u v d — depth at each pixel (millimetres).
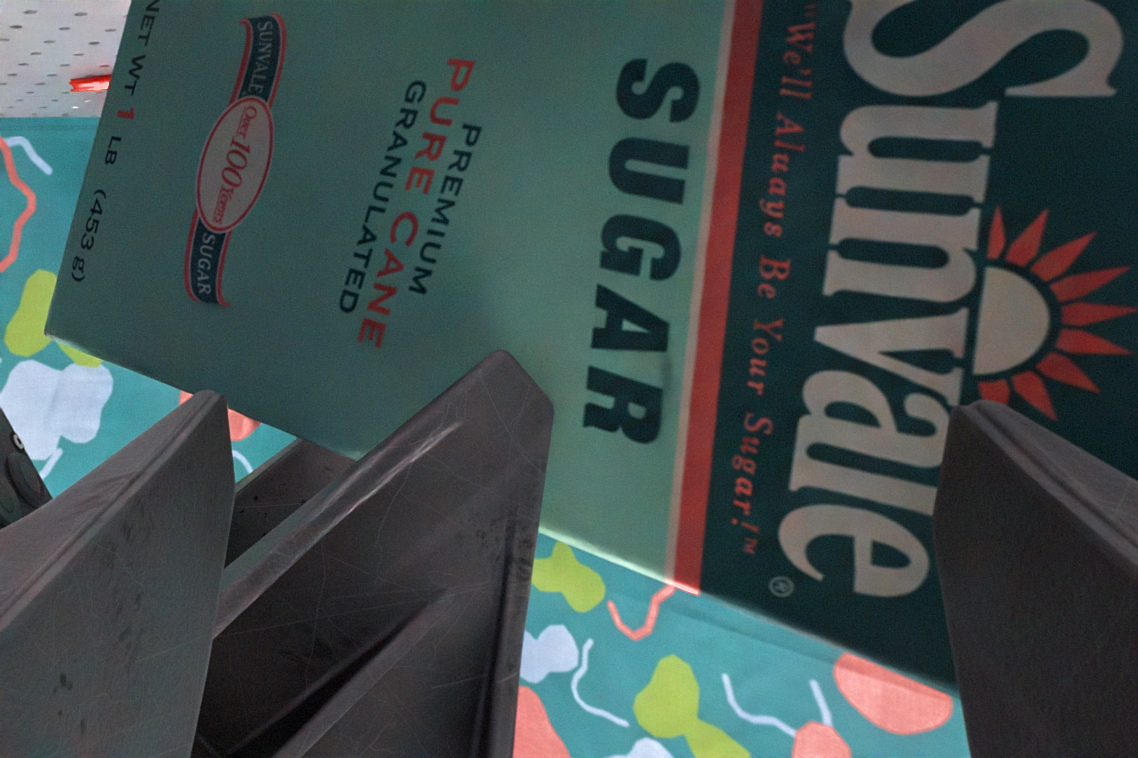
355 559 141
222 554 95
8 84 587
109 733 73
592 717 708
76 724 68
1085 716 55
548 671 743
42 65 543
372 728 142
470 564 139
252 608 143
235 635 143
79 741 69
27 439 726
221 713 144
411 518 140
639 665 663
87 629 69
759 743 587
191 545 87
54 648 65
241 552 215
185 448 85
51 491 738
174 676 84
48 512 73
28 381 723
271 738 138
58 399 734
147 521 78
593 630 697
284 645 142
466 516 139
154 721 80
